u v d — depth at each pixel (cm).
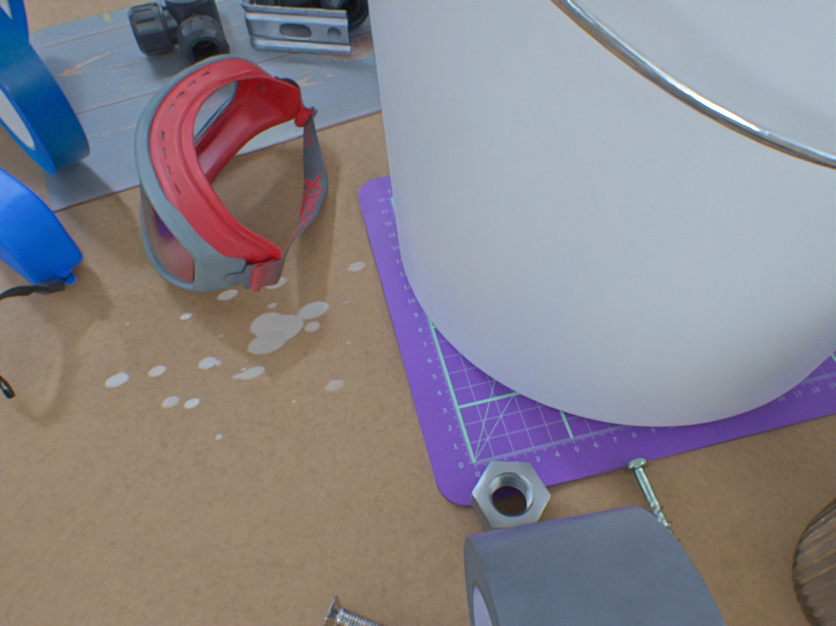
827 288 22.4
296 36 51.7
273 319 36.9
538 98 18.7
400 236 35.3
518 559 20.0
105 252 39.8
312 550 29.9
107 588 29.0
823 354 29.2
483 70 19.4
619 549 19.9
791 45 14.6
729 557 29.5
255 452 32.5
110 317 37.1
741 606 28.4
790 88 15.5
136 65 49.8
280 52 50.5
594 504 30.9
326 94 47.7
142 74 49.2
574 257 23.1
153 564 29.6
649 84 16.6
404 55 22.7
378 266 38.5
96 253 39.7
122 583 29.2
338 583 29.1
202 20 47.1
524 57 18.0
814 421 33.2
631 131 17.9
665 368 27.2
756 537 30.0
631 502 31.0
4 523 30.7
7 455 32.6
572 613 18.2
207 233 32.7
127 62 50.0
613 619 18.0
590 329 26.2
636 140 18.1
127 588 29.0
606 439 32.4
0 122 44.0
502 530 22.6
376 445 32.7
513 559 20.1
